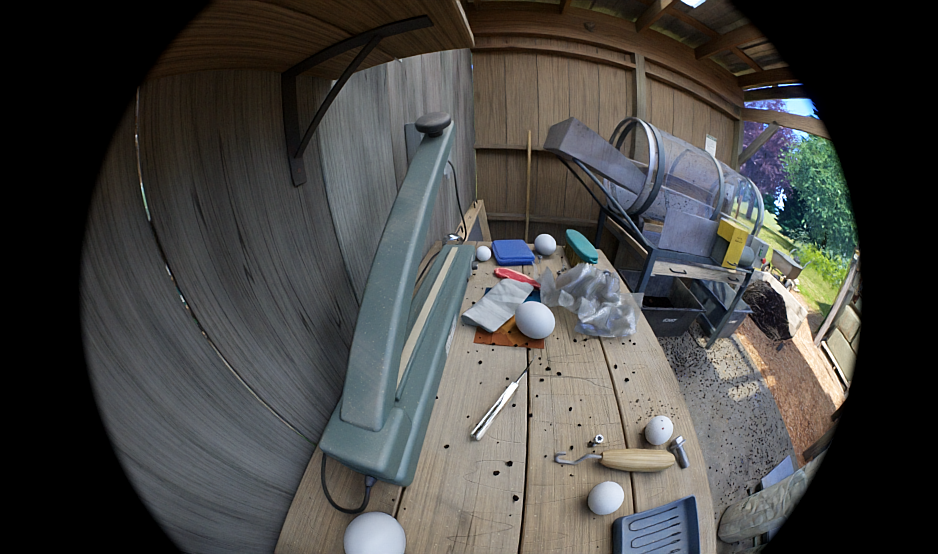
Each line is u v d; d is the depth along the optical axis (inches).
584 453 9.21
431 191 11.86
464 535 6.34
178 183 2.86
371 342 8.60
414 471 8.40
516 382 12.69
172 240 3.14
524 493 8.31
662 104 42.70
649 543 3.89
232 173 5.13
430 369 12.02
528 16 34.11
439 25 5.06
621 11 24.04
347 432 7.15
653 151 30.41
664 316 52.02
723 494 14.87
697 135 43.80
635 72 37.76
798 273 50.65
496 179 70.96
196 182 3.62
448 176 23.18
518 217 73.90
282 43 3.06
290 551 3.78
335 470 8.48
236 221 5.92
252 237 6.89
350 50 5.68
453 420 11.56
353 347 8.58
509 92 53.55
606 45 35.07
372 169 15.67
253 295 7.21
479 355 15.43
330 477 8.08
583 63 42.70
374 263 10.08
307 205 9.99
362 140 13.54
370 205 16.30
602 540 5.09
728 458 20.96
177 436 2.35
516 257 24.92
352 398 7.75
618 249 73.43
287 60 4.35
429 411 10.87
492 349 15.64
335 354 13.21
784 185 162.93
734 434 24.72
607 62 39.44
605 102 48.98
